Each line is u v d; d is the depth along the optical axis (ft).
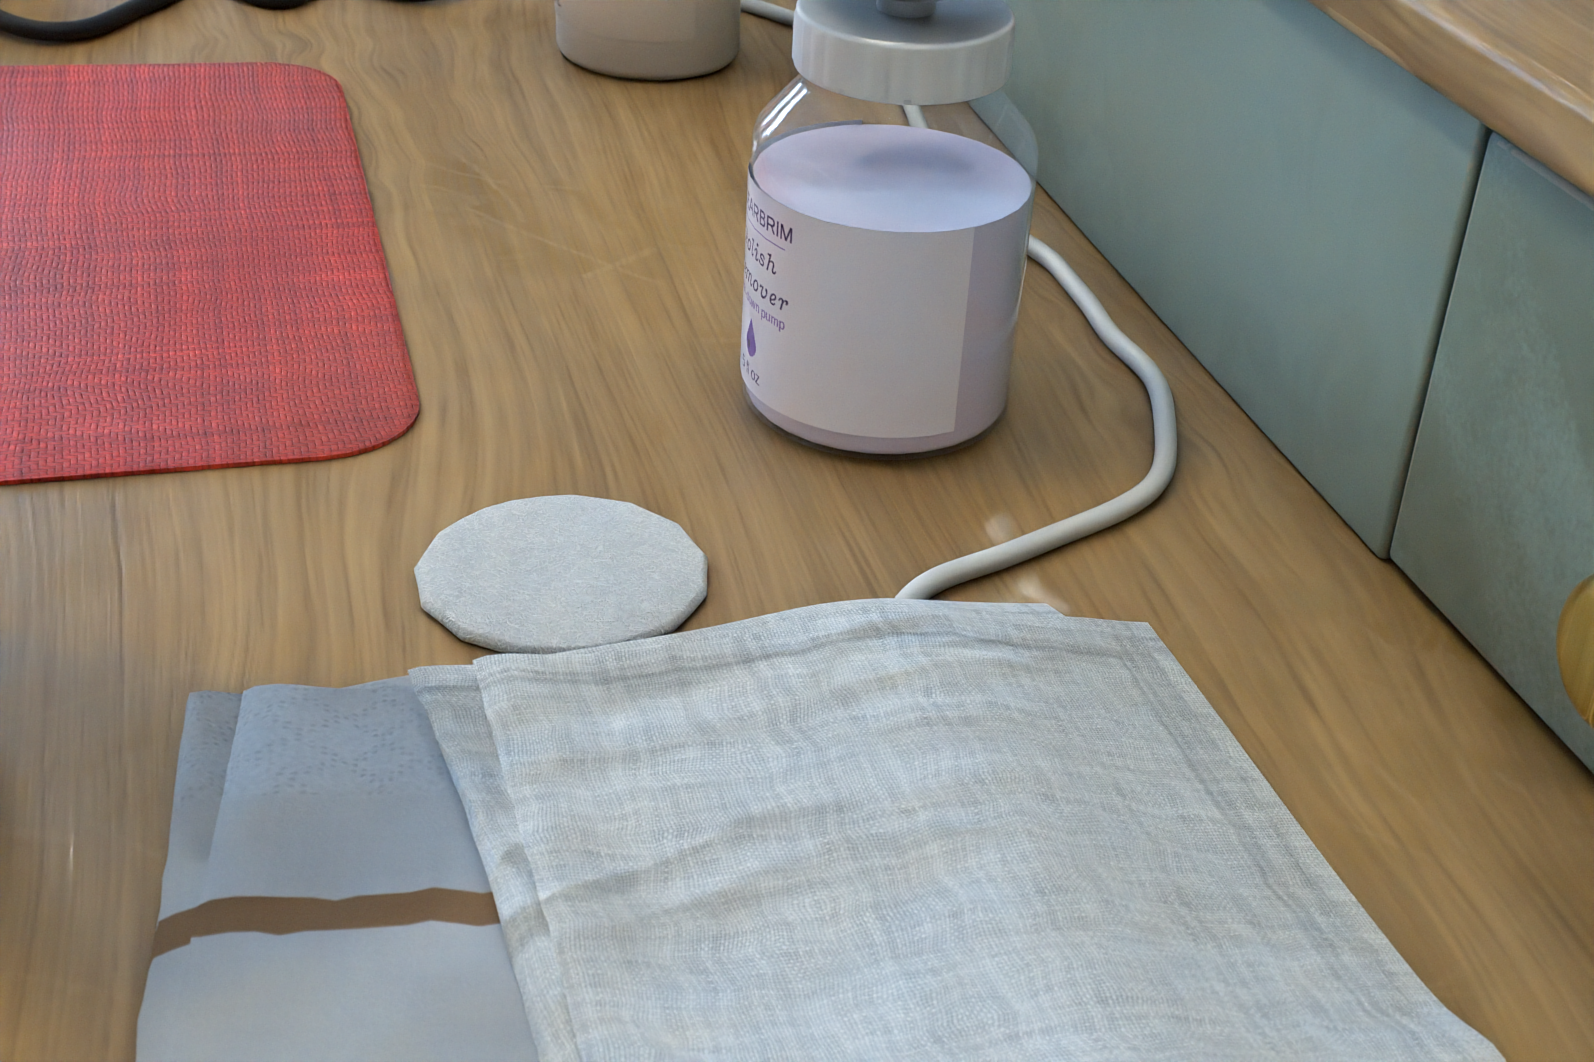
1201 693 1.270
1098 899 1.041
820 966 0.999
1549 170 1.204
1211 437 1.550
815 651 1.207
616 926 1.008
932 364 1.451
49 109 1.947
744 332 1.521
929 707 1.158
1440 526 1.337
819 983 0.990
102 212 1.768
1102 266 1.797
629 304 1.689
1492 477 1.278
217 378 1.540
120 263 1.690
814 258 1.422
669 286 1.721
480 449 1.481
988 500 1.457
